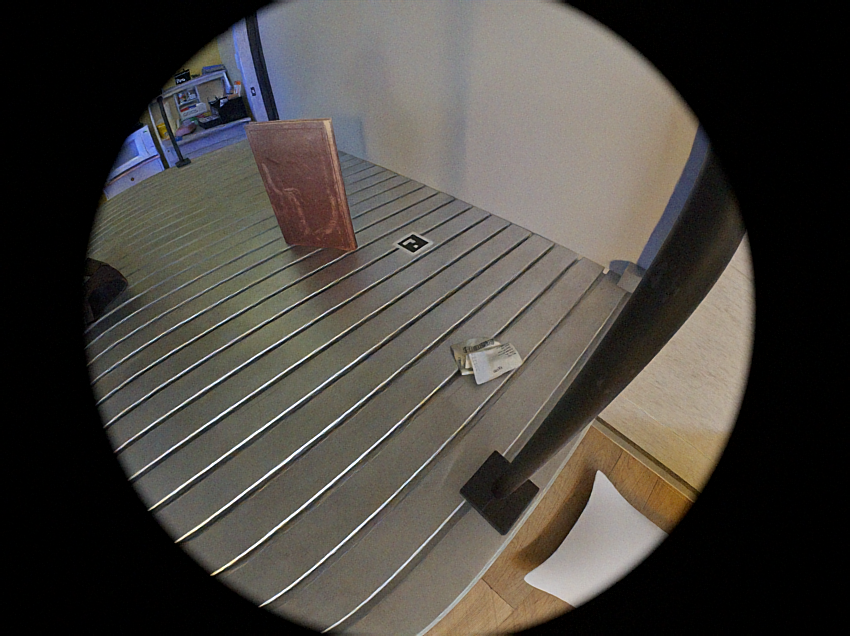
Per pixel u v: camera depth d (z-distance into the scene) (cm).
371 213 69.2
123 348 43.1
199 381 39.0
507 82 48.5
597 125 42.0
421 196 74.4
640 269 47.7
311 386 38.5
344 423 35.1
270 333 44.9
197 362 41.3
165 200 82.7
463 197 71.4
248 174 90.9
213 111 216.4
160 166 214.5
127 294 52.6
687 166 35.4
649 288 7.9
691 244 6.4
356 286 51.7
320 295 50.4
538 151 51.7
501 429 34.0
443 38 51.8
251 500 28.9
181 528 26.0
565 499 102.3
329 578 24.2
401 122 72.8
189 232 67.8
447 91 58.3
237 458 32.0
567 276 52.1
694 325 74.7
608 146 42.5
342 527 27.4
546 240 59.9
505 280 51.7
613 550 79.1
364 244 60.6
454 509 28.4
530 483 28.7
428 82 60.3
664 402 94.0
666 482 101.6
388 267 55.1
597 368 10.8
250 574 23.8
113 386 38.0
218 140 231.3
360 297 49.8
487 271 53.5
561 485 105.8
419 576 24.4
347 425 34.8
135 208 81.9
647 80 33.0
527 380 38.3
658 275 7.6
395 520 27.8
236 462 31.6
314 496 29.4
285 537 26.6
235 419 35.3
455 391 37.5
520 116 50.4
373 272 54.2
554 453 16.5
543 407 36.8
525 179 56.8
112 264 61.1
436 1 47.6
